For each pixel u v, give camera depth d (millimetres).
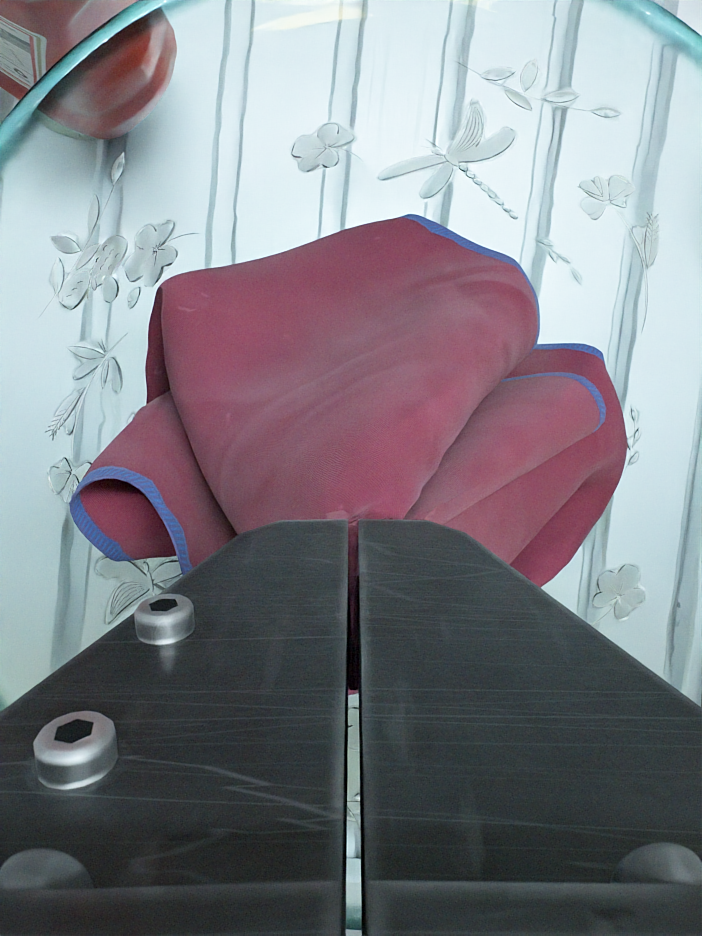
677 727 64
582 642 77
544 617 82
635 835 52
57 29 178
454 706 66
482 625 80
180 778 57
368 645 76
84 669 72
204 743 61
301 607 84
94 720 60
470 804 55
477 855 50
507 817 54
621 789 57
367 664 73
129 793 56
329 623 80
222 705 66
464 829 52
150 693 68
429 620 81
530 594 88
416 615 82
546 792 56
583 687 69
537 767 59
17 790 56
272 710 66
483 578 92
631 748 61
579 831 52
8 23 180
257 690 69
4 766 59
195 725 64
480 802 55
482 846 51
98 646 76
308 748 61
